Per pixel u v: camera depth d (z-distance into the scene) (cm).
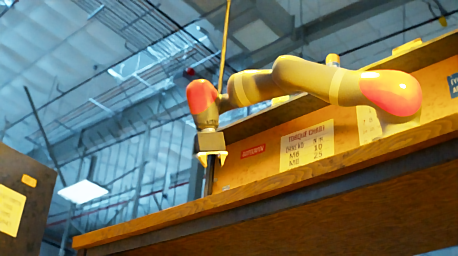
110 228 192.9
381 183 139.2
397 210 152.8
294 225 166.7
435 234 167.0
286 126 259.4
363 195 145.8
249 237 178.1
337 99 184.5
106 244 195.3
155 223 175.8
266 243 181.7
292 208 144.4
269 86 202.3
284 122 261.3
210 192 268.0
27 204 327.1
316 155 237.3
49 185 345.2
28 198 329.1
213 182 273.3
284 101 248.9
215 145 209.1
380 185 140.2
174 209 172.4
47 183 344.4
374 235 170.0
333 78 183.9
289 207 143.9
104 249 194.7
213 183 276.7
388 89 167.8
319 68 186.5
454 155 115.9
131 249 184.0
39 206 333.8
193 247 190.7
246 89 200.8
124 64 1317.3
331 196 136.6
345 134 231.3
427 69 215.6
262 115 257.8
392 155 126.7
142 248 196.7
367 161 130.0
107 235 192.1
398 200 147.2
